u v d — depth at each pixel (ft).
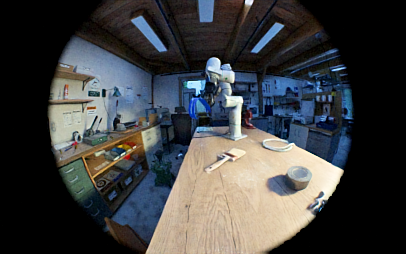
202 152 2.383
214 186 1.207
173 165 6.471
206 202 0.922
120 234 0.643
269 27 3.482
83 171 1.343
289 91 9.254
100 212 1.187
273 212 0.569
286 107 10.295
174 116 6.939
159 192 3.798
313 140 3.095
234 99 3.165
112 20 2.380
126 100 6.479
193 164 1.843
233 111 3.250
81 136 2.072
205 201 0.939
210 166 1.699
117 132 3.754
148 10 2.753
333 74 2.537
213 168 1.634
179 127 7.009
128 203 2.641
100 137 2.390
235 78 10.317
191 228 0.563
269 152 1.977
